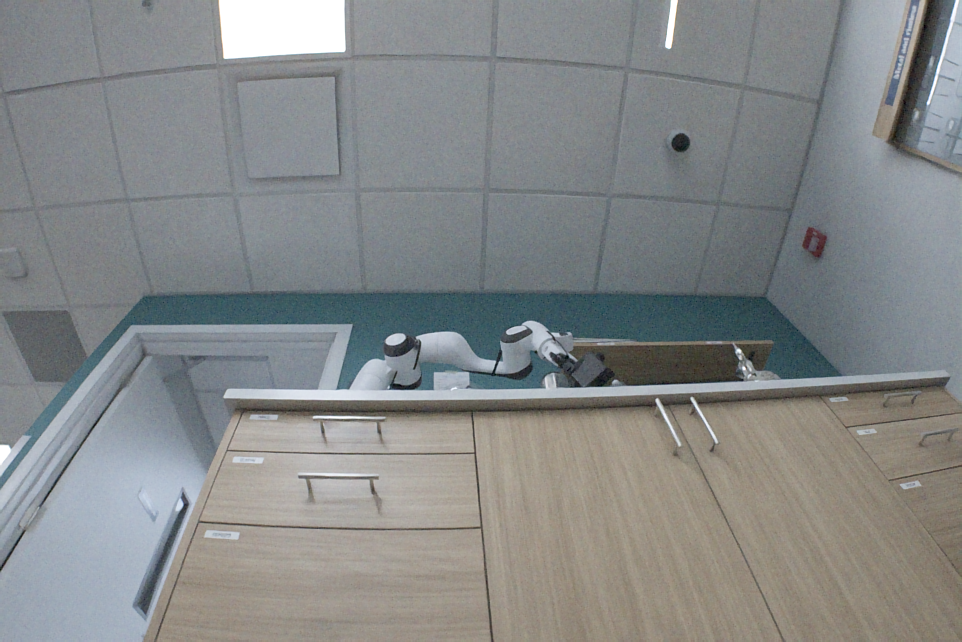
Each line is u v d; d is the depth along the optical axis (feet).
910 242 5.677
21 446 4.881
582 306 8.493
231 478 2.735
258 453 2.925
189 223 7.526
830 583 2.258
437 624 2.115
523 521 2.648
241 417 3.179
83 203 7.094
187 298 8.109
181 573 2.171
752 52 6.763
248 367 9.148
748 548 2.485
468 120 7.137
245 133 6.878
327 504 2.656
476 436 3.192
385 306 8.174
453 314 8.064
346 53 6.444
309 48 6.355
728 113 7.291
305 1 5.997
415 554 2.433
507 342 5.566
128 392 6.568
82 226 7.285
